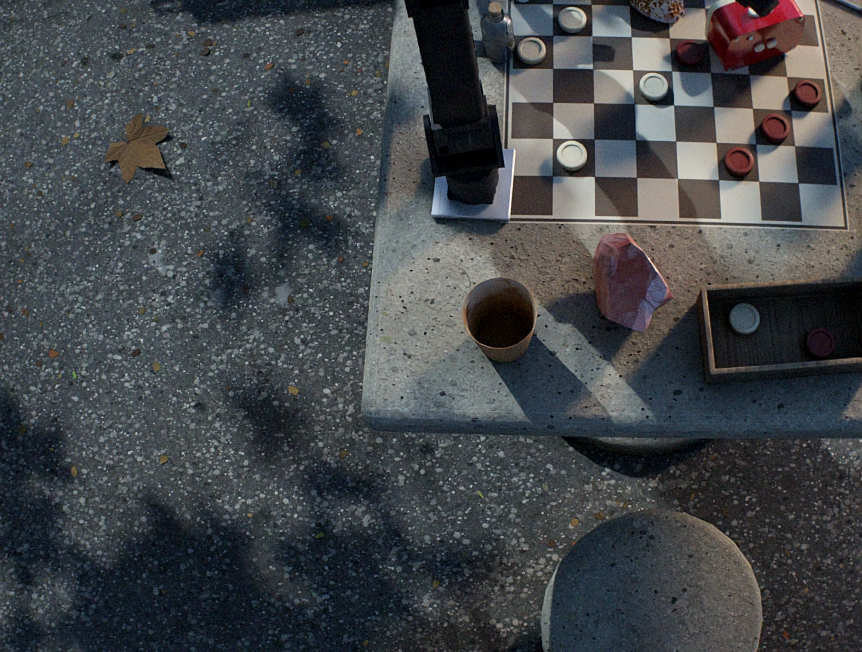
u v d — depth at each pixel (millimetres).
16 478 1989
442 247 1224
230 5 2265
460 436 1909
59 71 2277
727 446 1842
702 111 1237
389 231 1238
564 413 1148
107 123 2211
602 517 1832
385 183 1260
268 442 1949
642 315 1114
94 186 2166
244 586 1872
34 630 1889
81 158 2193
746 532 1790
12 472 1994
